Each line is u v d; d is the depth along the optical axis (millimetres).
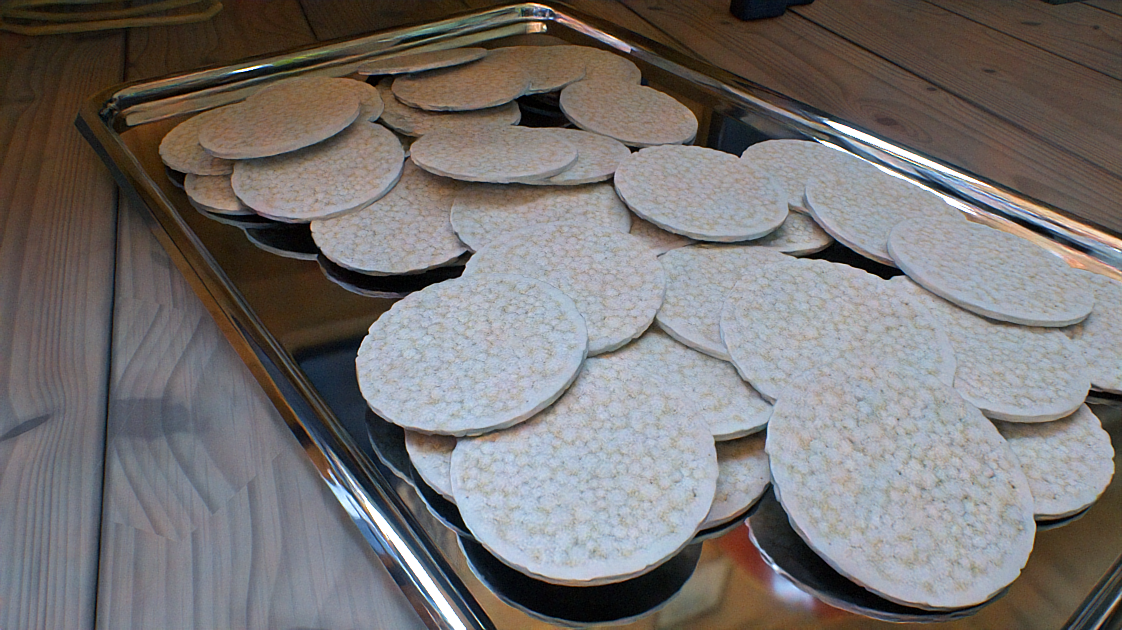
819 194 417
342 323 352
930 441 279
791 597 250
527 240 372
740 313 323
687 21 689
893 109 550
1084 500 277
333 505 275
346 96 471
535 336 309
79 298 363
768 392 294
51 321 350
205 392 317
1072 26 696
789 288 335
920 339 317
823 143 503
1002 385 309
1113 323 356
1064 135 522
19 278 374
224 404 312
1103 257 399
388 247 383
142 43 617
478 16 652
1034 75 605
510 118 496
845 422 280
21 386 318
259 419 306
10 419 304
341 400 314
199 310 358
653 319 334
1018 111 551
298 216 396
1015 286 361
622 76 560
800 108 513
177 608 244
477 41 636
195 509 273
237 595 247
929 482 269
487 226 388
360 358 310
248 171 424
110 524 267
